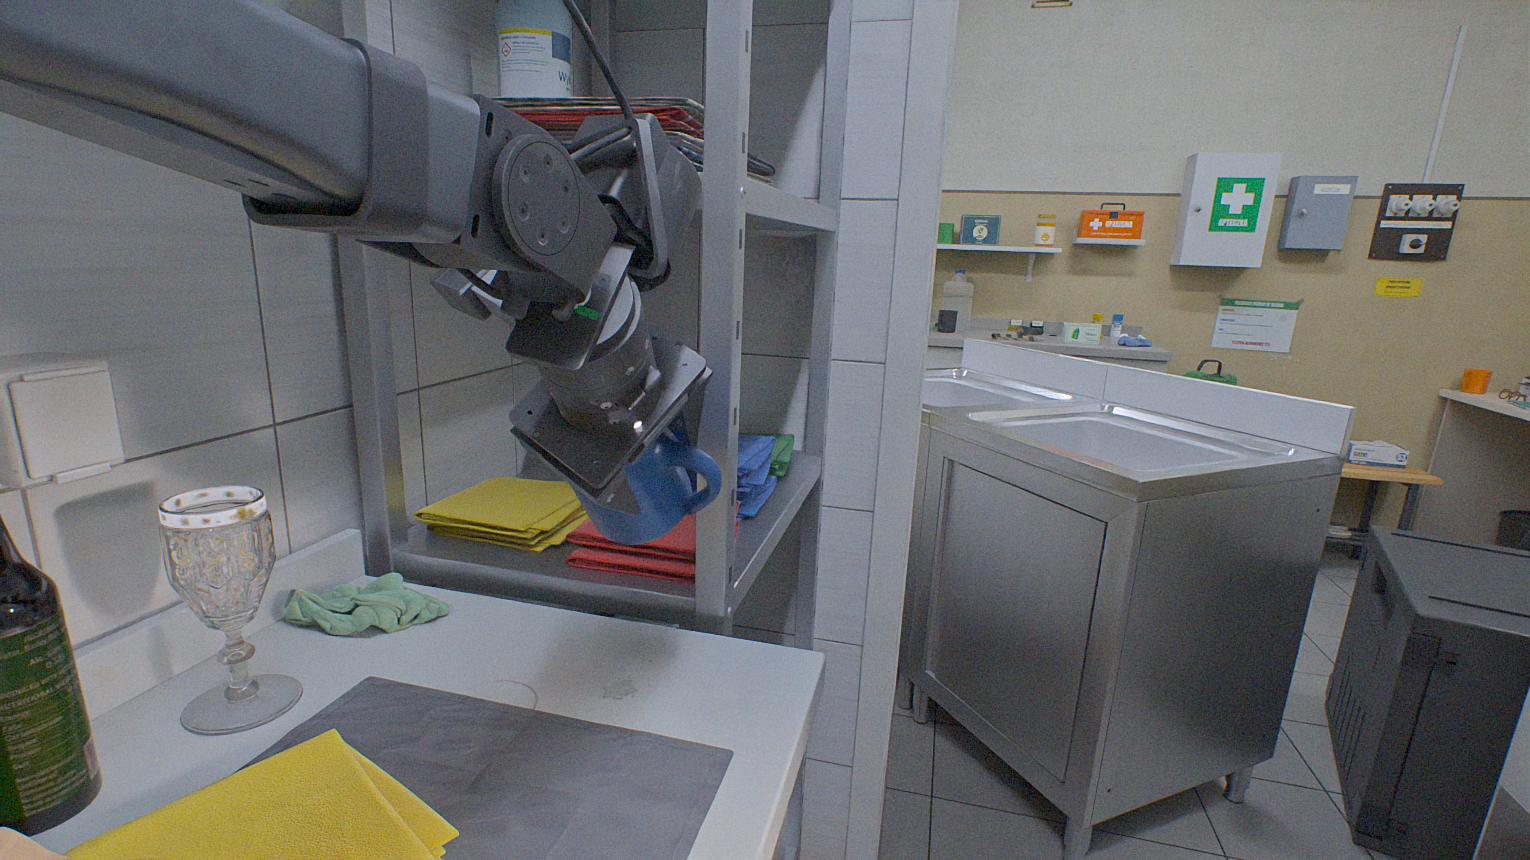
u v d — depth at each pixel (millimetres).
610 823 454
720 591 700
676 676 617
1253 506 1474
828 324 1166
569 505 877
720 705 580
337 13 667
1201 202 3052
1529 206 2903
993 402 2280
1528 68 2811
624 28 1196
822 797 1424
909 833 1639
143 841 414
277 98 202
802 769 1363
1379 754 1591
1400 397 3155
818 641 1351
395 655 632
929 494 1884
